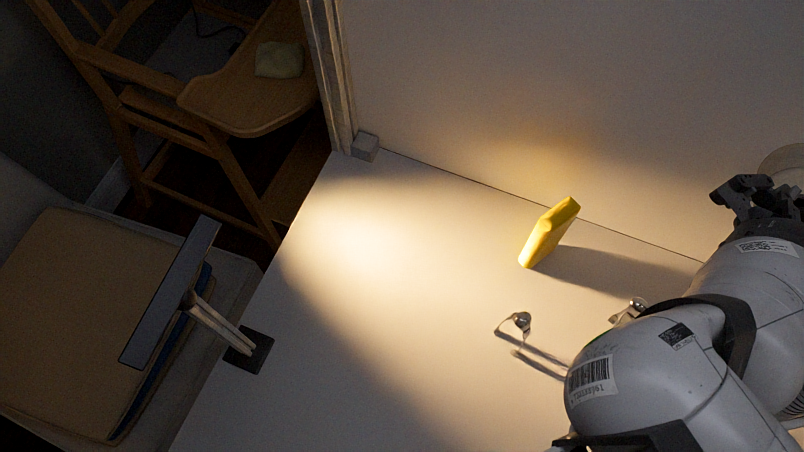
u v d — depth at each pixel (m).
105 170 1.760
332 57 0.767
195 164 1.937
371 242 0.939
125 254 1.145
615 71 0.641
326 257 0.928
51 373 1.046
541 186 0.915
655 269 0.916
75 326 1.082
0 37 1.279
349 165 1.001
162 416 1.134
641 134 0.715
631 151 0.751
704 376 0.218
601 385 0.225
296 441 0.811
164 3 1.740
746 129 0.639
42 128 1.478
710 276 0.318
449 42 0.708
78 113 1.575
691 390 0.215
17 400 1.033
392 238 0.942
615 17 0.578
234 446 0.809
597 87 0.674
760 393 0.273
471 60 0.721
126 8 1.338
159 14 1.737
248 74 1.160
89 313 1.093
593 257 0.926
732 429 0.211
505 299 0.897
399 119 0.910
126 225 1.313
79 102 1.564
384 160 1.005
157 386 1.130
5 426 1.586
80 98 1.562
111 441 1.080
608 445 0.221
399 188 0.981
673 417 0.213
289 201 1.562
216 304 1.229
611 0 0.563
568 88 0.695
